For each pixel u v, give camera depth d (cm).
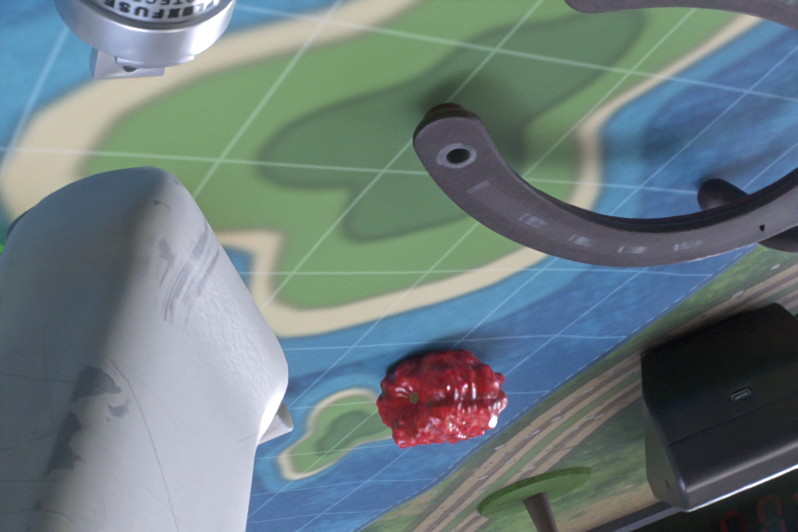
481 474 59.7
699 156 32.4
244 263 29.5
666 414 46.1
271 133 24.5
